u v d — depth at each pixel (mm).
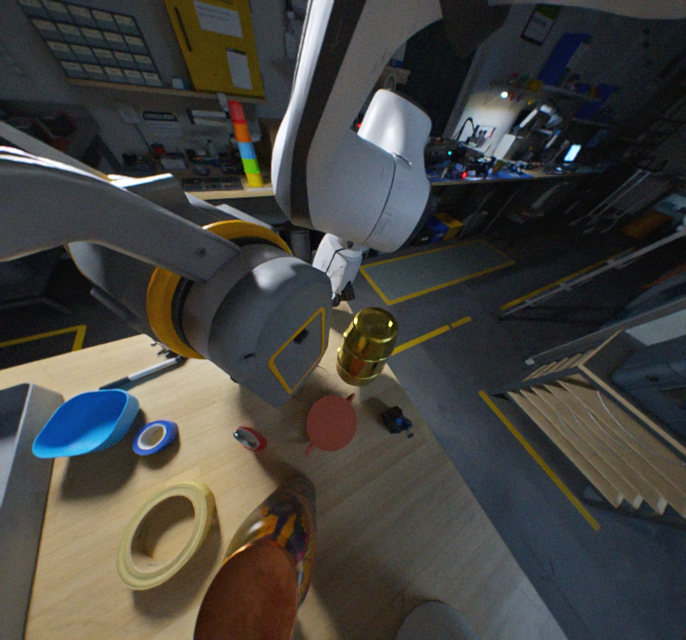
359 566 264
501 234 2754
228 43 970
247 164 1063
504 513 974
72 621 215
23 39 865
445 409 1249
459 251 2466
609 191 4336
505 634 245
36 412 289
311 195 166
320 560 263
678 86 2944
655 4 52
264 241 170
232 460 314
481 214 2532
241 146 1000
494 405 1305
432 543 286
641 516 856
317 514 289
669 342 820
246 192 1097
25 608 213
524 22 1612
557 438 1082
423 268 2146
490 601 260
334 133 114
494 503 993
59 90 989
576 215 3907
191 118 1063
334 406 330
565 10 1671
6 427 301
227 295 127
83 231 76
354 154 159
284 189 165
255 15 1063
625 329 1039
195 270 121
